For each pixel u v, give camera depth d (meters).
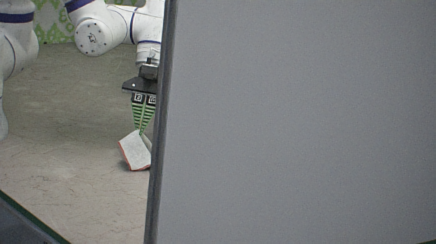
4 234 3.998
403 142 2.676
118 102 3.669
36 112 3.489
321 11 2.412
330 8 2.424
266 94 2.389
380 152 2.640
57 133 3.324
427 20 2.606
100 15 3.066
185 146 2.304
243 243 2.472
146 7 3.203
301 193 2.530
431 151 2.743
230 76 2.320
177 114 2.270
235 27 2.292
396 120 2.640
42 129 3.345
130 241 2.656
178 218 2.347
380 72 2.565
